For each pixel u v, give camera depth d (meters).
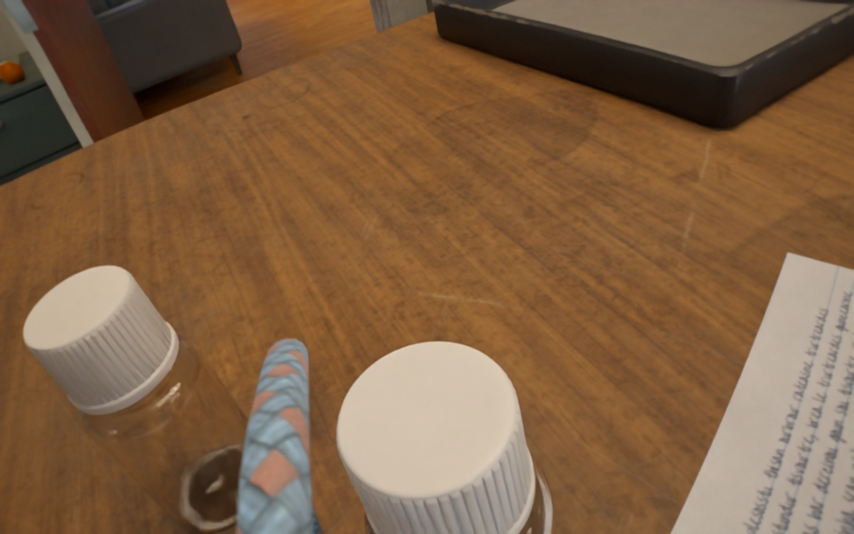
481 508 0.085
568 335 0.213
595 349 0.205
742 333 0.197
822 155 0.266
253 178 0.368
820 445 0.158
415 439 0.088
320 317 0.249
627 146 0.306
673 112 0.319
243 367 0.235
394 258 0.272
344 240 0.292
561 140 0.325
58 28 1.029
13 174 1.421
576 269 0.240
